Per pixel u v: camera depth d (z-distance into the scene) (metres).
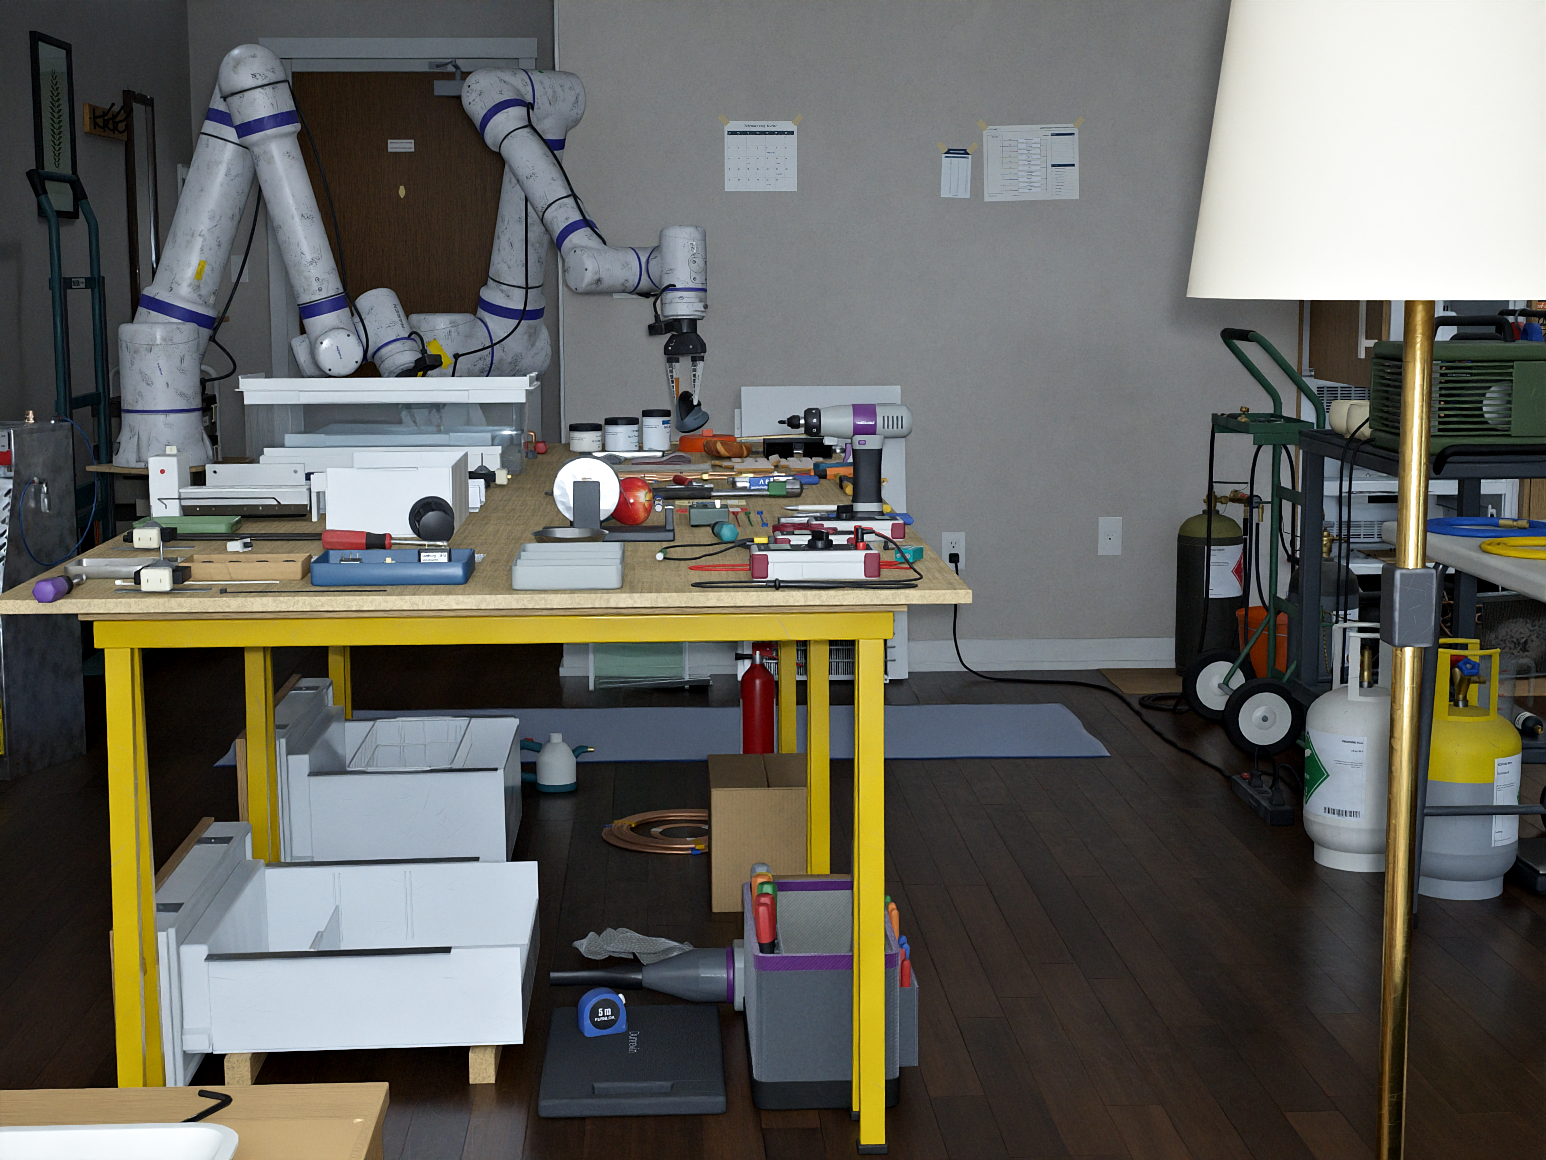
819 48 6.543
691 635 3.028
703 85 6.541
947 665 6.785
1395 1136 1.748
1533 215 1.504
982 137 6.602
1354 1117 3.228
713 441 4.781
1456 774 4.276
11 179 6.955
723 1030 3.606
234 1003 3.362
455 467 3.483
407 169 9.719
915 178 6.608
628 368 6.642
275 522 3.633
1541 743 4.735
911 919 4.213
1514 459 4.649
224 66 4.525
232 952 3.536
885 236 6.627
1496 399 4.673
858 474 3.447
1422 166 1.508
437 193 9.740
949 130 6.594
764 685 5.229
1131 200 6.648
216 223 4.670
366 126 9.686
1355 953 3.996
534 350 5.443
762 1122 3.218
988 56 6.571
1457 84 1.503
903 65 6.562
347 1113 1.773
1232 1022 3.635
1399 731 1.707
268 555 3.044
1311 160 1.545
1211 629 6.585
